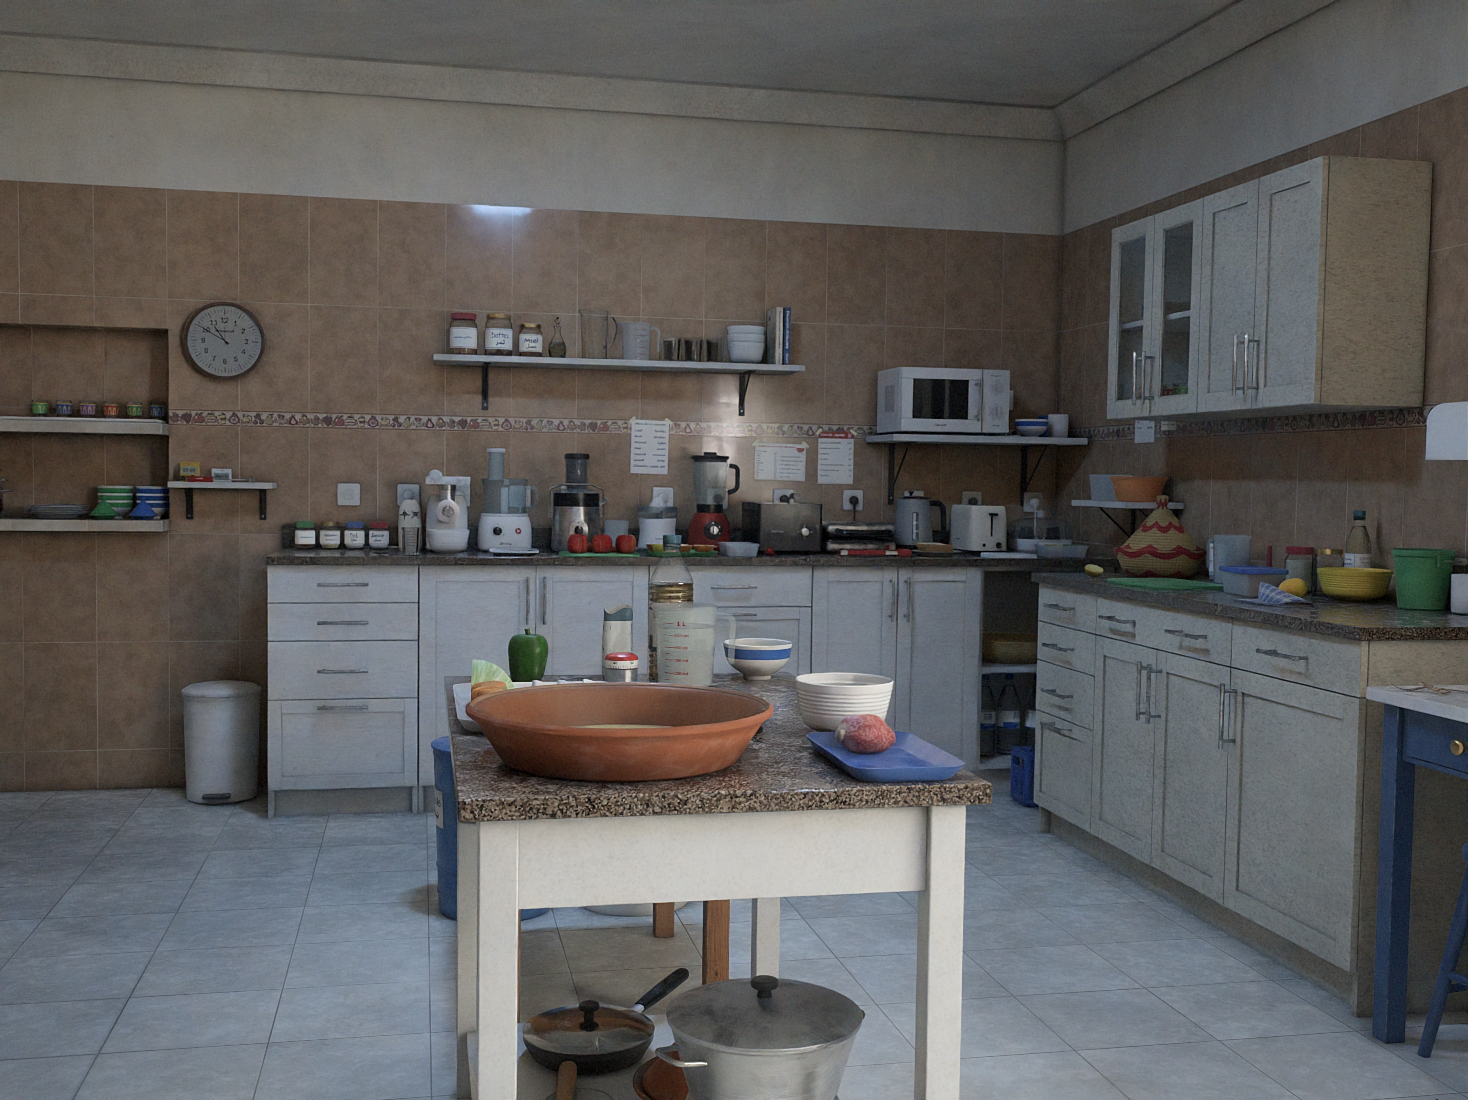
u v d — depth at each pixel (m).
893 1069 3.004
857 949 3.763
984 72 5.525
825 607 5.424
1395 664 3.309
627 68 5.541
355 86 5.532
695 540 5.649
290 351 5.553
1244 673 3.755
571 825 1.850
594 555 5.224
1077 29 4.983
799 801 1.869
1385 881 3.184
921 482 6.095
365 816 5.130
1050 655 4.909
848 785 1.897
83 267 5.388
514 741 1.900
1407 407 3.971
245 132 5.478
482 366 5.679
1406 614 3.611
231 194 5.479
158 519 5.466
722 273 5.876
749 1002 2.111
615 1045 2.632
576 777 1.889
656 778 1.895
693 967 3.607
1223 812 3.851
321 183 5.543
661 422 5.856
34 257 5.352
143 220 5.421
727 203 5.865
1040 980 3.552
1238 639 3.783
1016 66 5.439
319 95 5.525
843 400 6.008
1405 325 3.914
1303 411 4.271
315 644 5.056
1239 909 3.775
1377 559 4.126
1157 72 5.289
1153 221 4.724
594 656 5.265
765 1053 1.996
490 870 1.819
